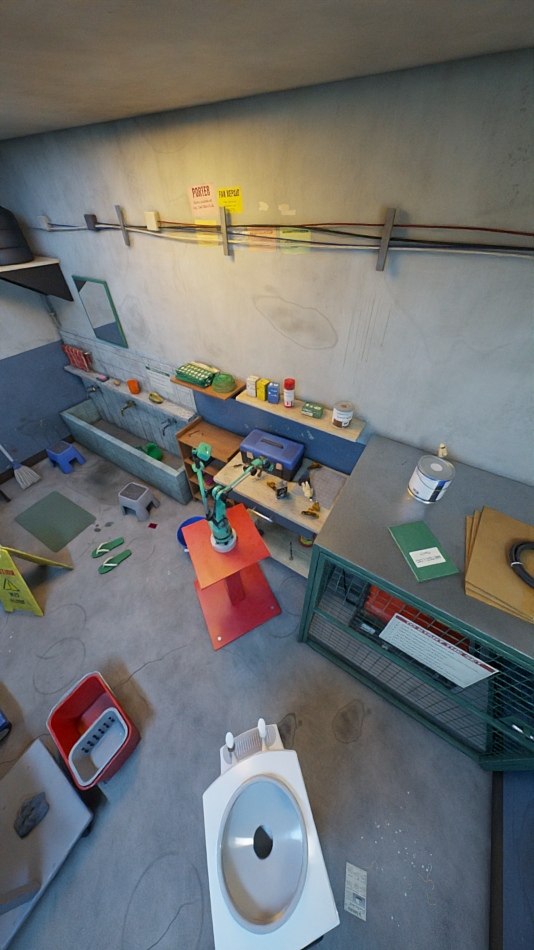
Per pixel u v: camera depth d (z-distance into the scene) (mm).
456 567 1069
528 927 1042
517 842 1215
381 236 1143
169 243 1691
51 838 1269
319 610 1527
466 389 1287
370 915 1213
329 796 1453
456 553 1111
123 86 997
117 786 1483
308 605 1534
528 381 1152
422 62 834
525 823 1212
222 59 804
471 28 663
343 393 1633
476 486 1363
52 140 1724
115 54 770
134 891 1259
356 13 604
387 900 1238
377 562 1086
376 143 1005
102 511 2773
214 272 1639
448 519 1227
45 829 1287
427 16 617
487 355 1176
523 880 1127
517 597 964
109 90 1034
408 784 1481
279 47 741
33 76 907
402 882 1270
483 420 1322
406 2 570
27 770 1420
